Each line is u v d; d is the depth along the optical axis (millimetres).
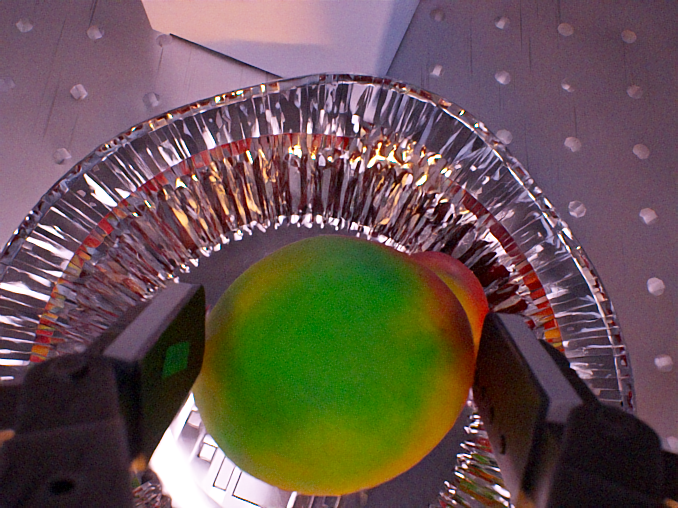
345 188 336
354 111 306
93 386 74
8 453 53
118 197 285
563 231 288
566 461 67
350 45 329
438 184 307
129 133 289
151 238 315
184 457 309
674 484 72
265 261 132
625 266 364
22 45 389
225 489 306
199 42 391
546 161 385
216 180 312
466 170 300
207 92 386
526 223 292
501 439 98
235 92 300
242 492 307
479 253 314
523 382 91
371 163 313
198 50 396
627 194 381
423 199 316
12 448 54
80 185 282
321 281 110
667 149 395
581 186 381
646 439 73
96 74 385
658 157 392
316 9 313
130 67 388
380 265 115
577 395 85
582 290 281
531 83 405
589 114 400
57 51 389
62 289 274
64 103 376
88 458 54
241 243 352
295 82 306
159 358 93
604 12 430
